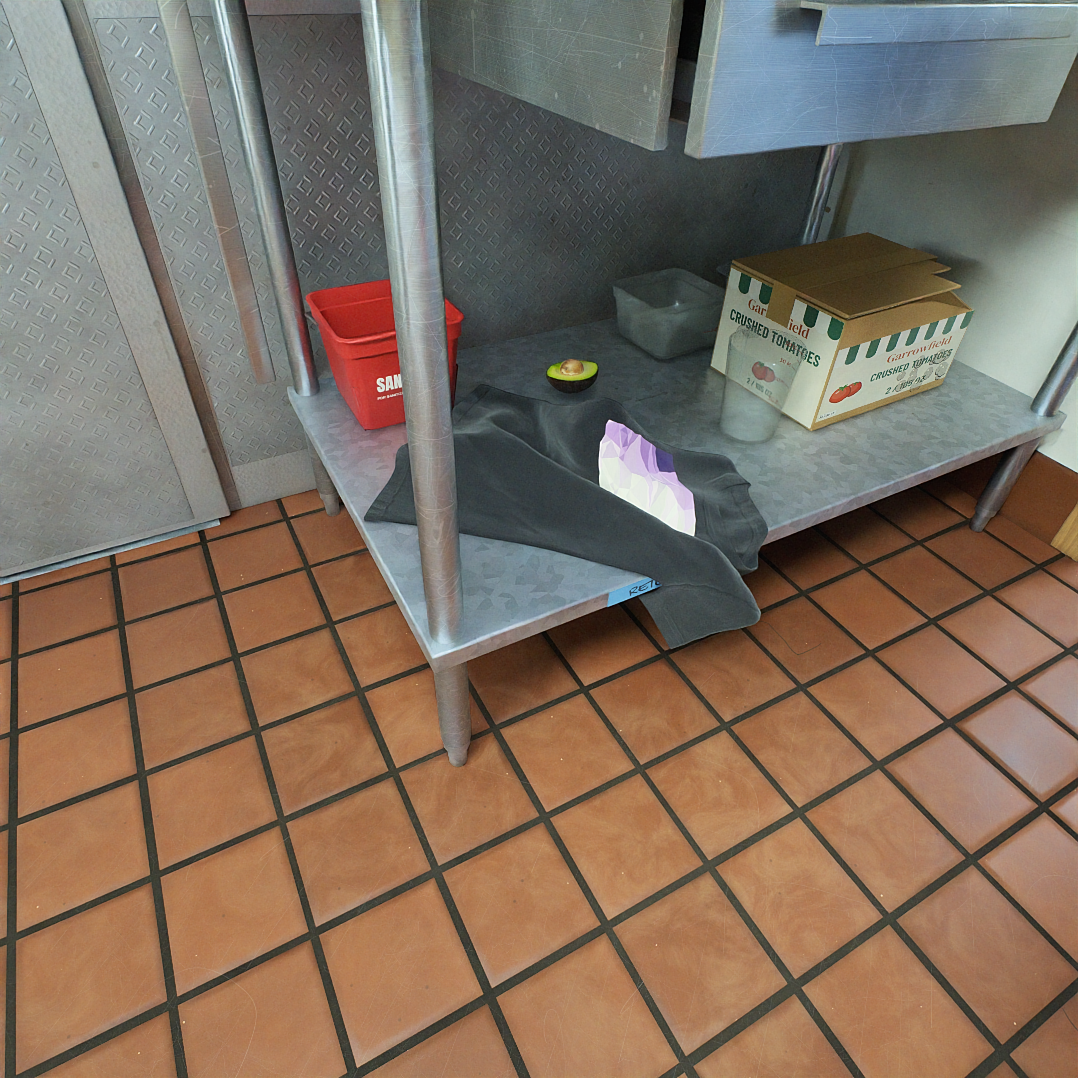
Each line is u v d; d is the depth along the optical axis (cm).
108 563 125.7
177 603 118.9
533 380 125.0
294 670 109.1
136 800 92.4
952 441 114.0
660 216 143.9
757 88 51.8
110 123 93.4
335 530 134.2
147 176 98.9
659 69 51.5
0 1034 72.6
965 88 61.6
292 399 118.5
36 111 87.1
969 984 78.8
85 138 91.1
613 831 91.2
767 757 100.0
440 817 91.9
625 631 117.1
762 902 85.0
